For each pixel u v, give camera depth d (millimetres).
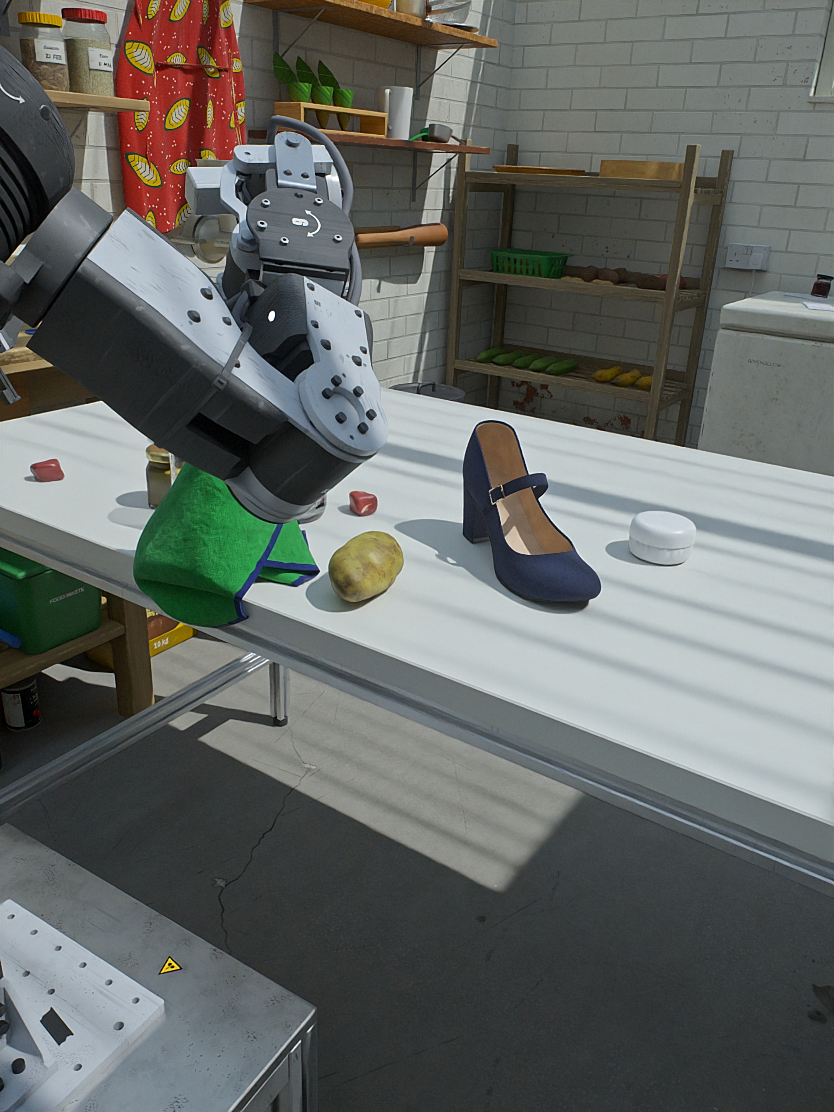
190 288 443
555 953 1467
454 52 2953
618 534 995
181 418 445
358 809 1777
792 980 1438
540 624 786
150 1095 726
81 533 931
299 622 775
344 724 2046
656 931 1520
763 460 2767
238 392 433
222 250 1824
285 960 1431
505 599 829
